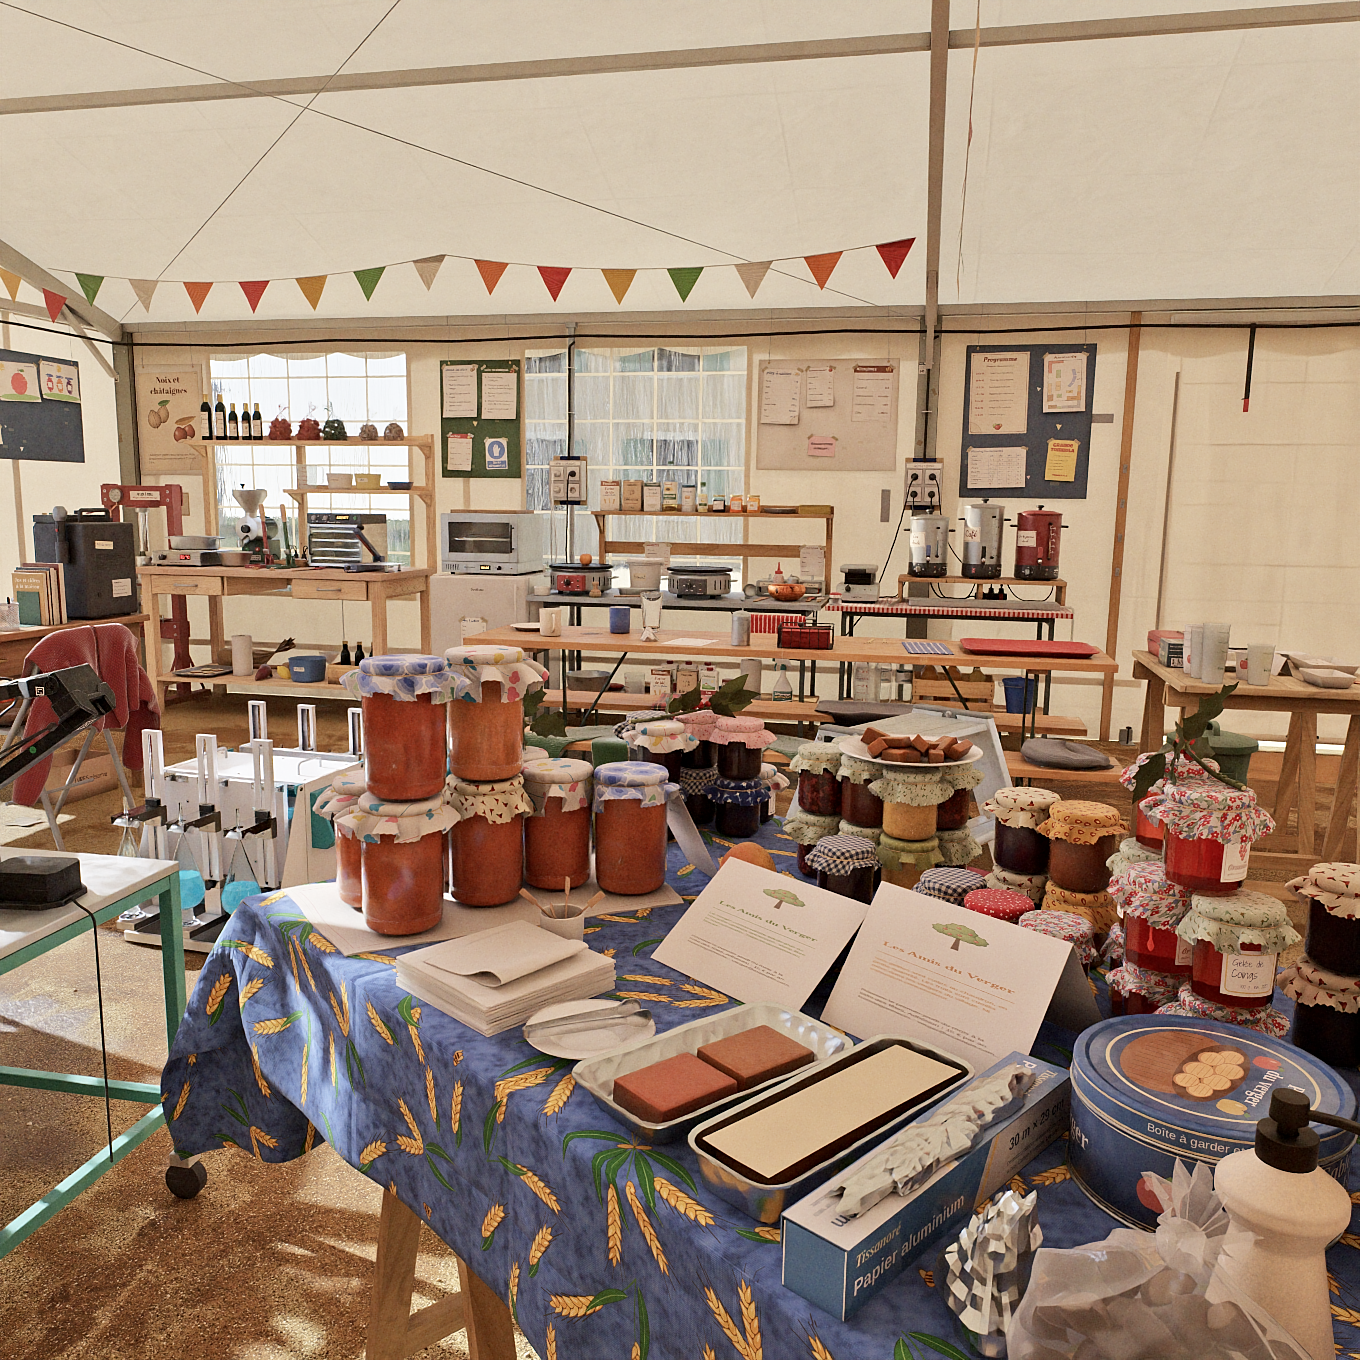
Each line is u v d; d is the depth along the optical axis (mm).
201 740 3156
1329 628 5934
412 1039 1093
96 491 7109
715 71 4433
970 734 2625
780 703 4555
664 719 1719
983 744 2693
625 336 6371
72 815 4526
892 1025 1055
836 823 1504
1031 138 4668
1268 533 5928
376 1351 1449
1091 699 6255
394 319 6724
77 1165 2168
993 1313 669
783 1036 1024
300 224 5765
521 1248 967
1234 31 4009
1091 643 6211
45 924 1688
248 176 5372
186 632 7042
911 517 5883
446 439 6808
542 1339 937
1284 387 5809
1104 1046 874
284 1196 2080
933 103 4326
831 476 6376
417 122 4875
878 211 5278
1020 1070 899
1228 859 947
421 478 6900
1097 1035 893
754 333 6218
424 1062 1080
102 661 3984
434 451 6736
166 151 5235
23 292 6459
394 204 5500
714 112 4661
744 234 5540
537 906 1274
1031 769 3475
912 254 5629
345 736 6094
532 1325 952
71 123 5095
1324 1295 627
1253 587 5982
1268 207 4968
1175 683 3336
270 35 4426
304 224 5762
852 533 6394
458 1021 1096
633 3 4107
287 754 3590
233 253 6125
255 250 6066
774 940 1185
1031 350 6028
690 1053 1016
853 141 4784
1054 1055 1044
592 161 5044
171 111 4957
